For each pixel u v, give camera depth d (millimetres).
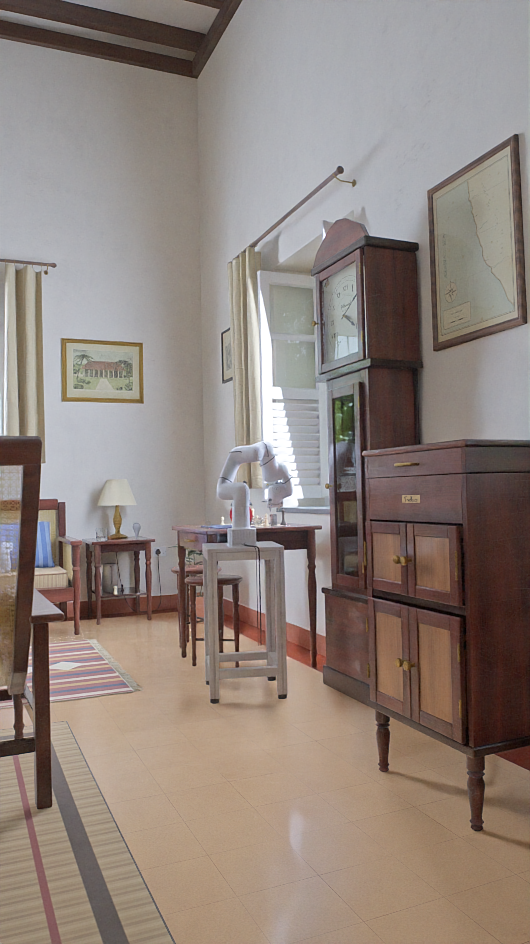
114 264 5548
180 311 5746
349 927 1436
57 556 5285
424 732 1999
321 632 3916
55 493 5299
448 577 1890
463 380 2797
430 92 2969
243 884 1608
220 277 5386
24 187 5299
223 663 3748
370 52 3400
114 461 5484
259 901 1538
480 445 1861
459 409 2821
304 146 4064
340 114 3676
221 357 5311
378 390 2978
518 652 1891
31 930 1433
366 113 3441
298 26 4122
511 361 2551
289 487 3424
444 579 1906
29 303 5115
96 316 5475
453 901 1517
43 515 5198
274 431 4373
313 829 1869
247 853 1750
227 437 5267
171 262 5733
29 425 5079
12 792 2127
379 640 2204
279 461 4377
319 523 3930
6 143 5259
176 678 3460
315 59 3928
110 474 5468
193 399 5759
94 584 5384
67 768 2313
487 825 1862
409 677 2049
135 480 5543
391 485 2165
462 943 1371
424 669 1990
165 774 2265
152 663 3780
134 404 5565
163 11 5395
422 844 1772
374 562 2229
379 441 2969
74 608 4601
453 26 2822
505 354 2579
